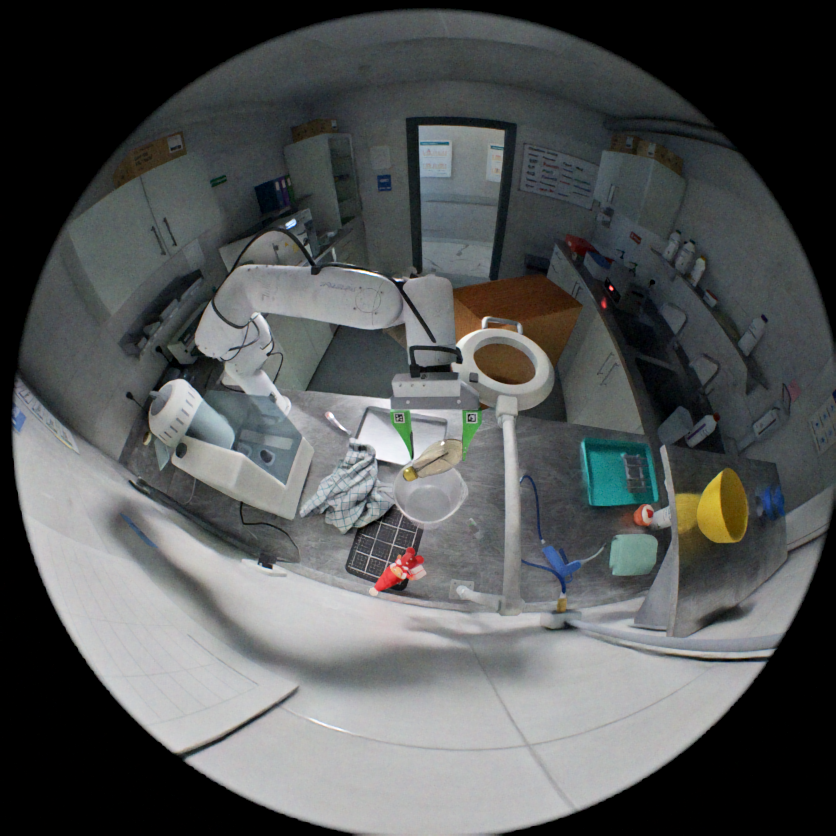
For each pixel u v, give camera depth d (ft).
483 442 2.650
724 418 2.256
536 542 2.111
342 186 6.469
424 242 12.097
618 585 1.773
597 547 2.018
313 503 2.213
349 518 2.187
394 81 2.548
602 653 0.532
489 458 2.559
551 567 1.974
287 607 0.833
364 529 2.209
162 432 1.606
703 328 2.643
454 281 9.582
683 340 3.303
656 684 0.194
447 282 1.116
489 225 10.706
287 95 1.867
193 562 0.766
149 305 2.454
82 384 1.271
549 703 0.296
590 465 2.466
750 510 0.501
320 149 3.979
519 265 8.781
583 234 6.753
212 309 0.912
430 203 10.084
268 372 4.725
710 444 2.484
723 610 0.325
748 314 1.403
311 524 2.224
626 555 1.804
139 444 2.637
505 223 7.299
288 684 0.272
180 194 1.515
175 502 2.101
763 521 0.447
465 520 2.254
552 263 6.884
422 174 8.583
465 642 0.864
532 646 0.771
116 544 0.338
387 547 2.128
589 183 4.856
